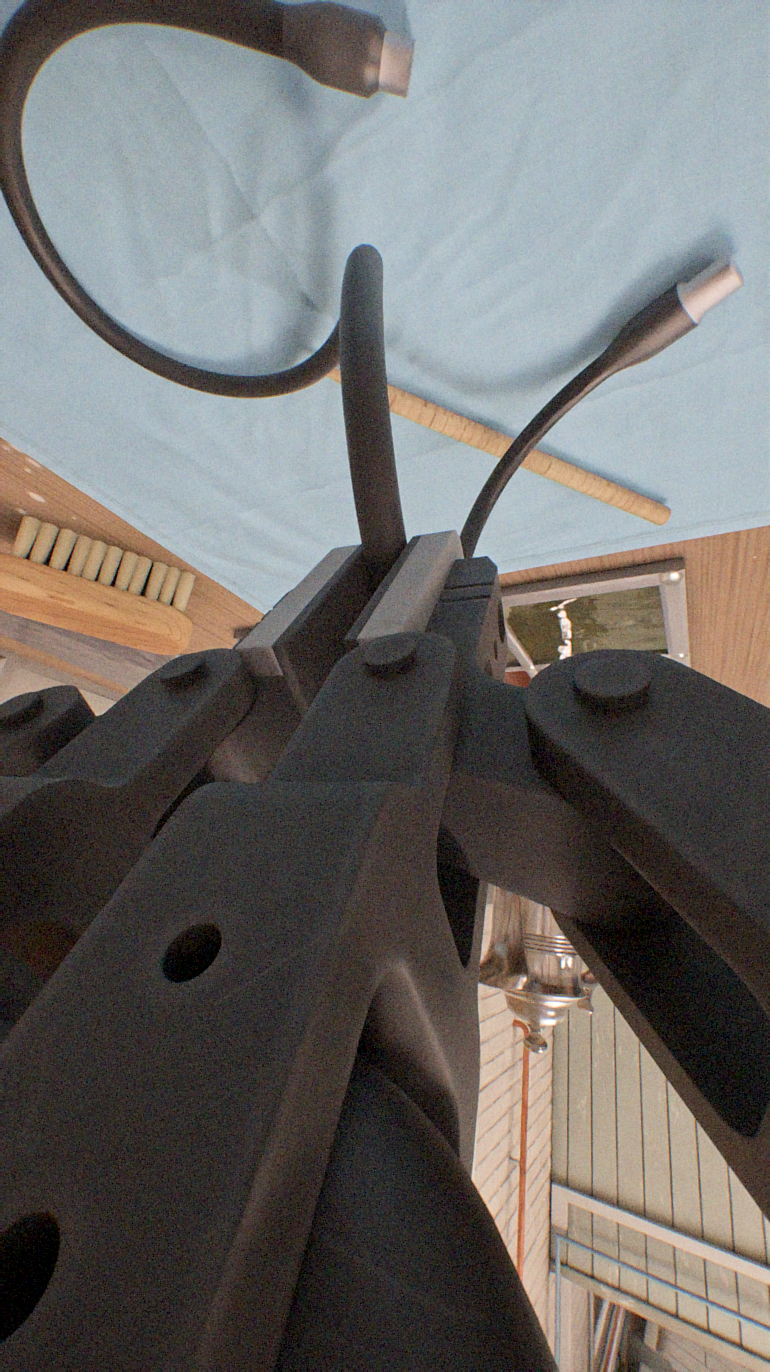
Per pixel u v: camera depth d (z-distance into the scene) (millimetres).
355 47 102
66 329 180
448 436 205
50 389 206
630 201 130
